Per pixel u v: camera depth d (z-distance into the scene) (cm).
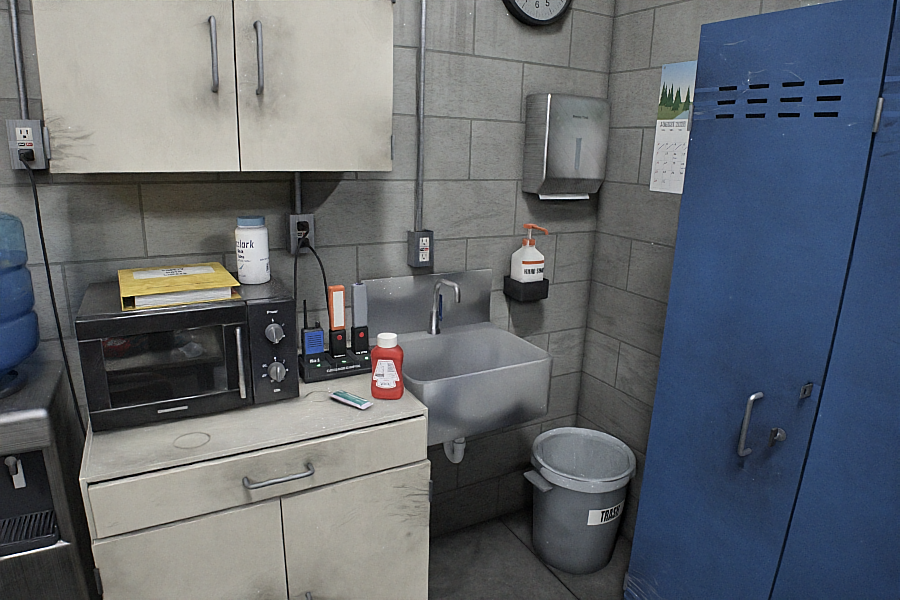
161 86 112.8
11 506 122.6
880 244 96.2
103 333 113.1
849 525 105.0
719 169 123.7
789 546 116.6
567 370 236.1
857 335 101.2
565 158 192.5
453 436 161.3
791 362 113.2
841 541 106.6
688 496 140.1
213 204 153.9
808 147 105.7
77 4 102.3
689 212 132.0
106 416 117.1
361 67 131.8
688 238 133.1
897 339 95.1
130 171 113.9
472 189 192.6
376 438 130.1
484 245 200.6
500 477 232.6
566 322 229.1
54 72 103.3
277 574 125.5
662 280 197.0
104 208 141.1
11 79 124.9
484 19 179.3
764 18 110.2
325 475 126.0
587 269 227.6
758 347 119.6
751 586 125.6
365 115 135.1
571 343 233.4
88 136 108.7
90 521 105.1
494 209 198.9
